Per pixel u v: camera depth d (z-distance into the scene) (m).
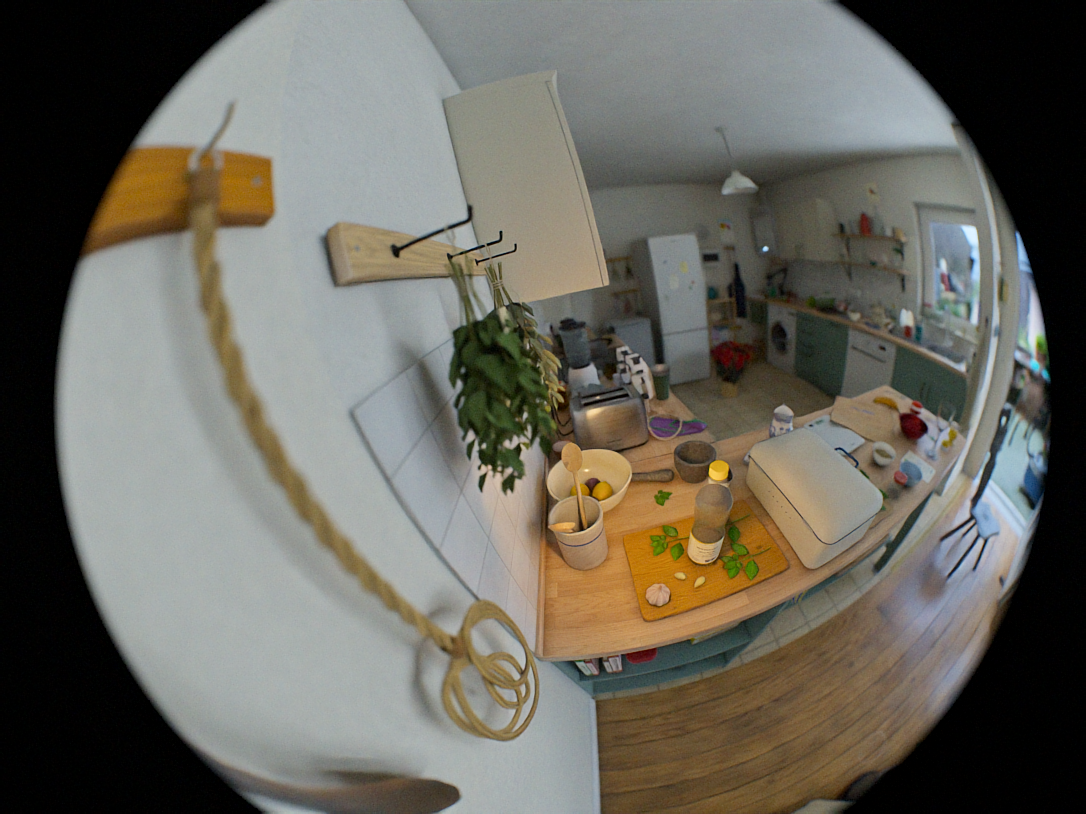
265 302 0.116
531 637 0.433
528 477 0.731
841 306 1.920
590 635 0.459
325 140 0.136
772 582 0.419
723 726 0.503
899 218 0.765
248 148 0.058
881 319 1.377
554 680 0.486
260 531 0.093
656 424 1.100
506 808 0.101
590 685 0.780
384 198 0.261
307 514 0.099
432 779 0.066
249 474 0.096
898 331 1.152
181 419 0.055
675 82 0.728
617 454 0.831
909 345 0.960
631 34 0.399
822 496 0.406
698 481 0.761
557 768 0.276
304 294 0.153
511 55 0.522
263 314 0.115
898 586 0.511
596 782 0.396
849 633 0.539
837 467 0.441
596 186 2.751
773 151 1.374
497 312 0.428
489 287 0.753
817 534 0.372
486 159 0.580
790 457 0.536
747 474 0.676
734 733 0.449
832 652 0.522
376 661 0.131
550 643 0.458
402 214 0.308
